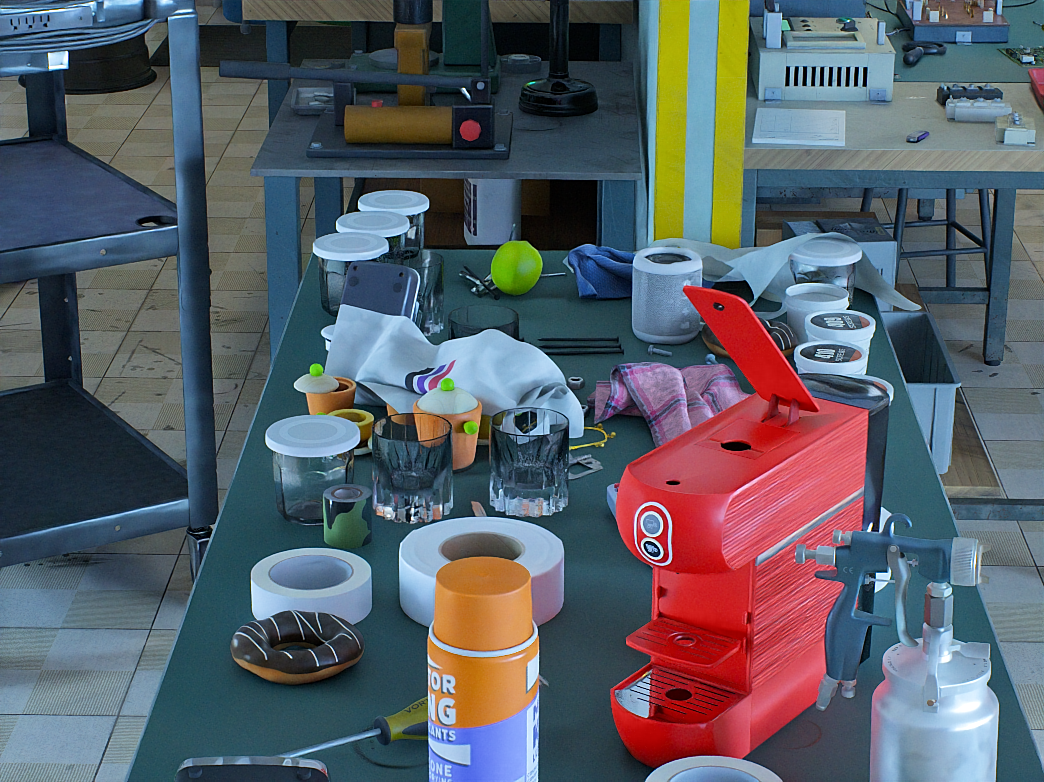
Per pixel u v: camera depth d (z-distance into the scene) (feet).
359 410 8.869
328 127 13.078
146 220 13.134
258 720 6.905
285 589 7.443
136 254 12.842
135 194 13.557
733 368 9.670
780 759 6.706
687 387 9.284
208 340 13.214
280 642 7.258
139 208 13.296
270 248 12.630
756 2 15.031
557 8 13.458
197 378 13.248
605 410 9.070
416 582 7.449
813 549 6.795
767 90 13.858
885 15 16.081
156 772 6.626
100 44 12.344
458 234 17.939
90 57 25.098
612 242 12.574
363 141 12.713
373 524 8.207
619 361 9.742
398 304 9.308
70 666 12.999
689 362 9.734
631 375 9.151
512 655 5.848
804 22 14.540
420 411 8.583
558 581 7.525
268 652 7.076
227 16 28.550
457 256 11.059
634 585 7.760
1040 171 12.896
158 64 26.368
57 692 12.720
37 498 13.503
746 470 6.474
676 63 11.171
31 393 15.062
